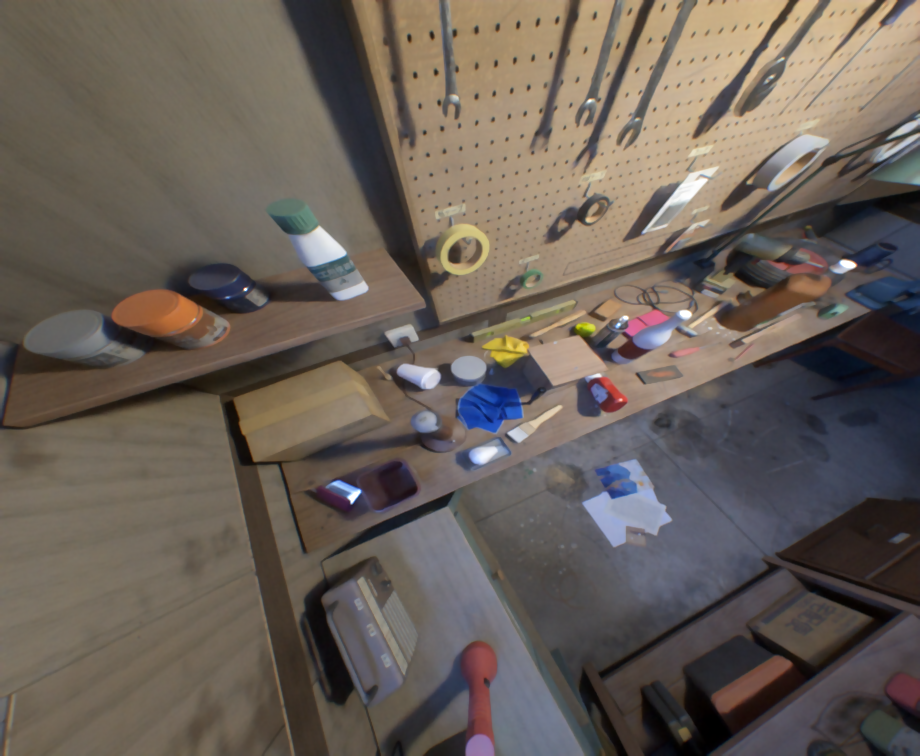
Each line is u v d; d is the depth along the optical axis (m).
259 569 0.512
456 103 0.275
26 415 0.319
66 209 0.278
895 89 0.558
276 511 0.633
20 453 0.328
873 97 0.514
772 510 1.361
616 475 1.450
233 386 0.679
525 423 0.745
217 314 0.393
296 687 0.450
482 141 0.346
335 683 0.517
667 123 0.428
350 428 0.654
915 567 0.954
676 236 0.788
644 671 1.013
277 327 0.380
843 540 1.184
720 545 1.292
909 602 0.885
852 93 0.521
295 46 0.239
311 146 0.306
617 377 0.832
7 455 0.318
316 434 0.600
